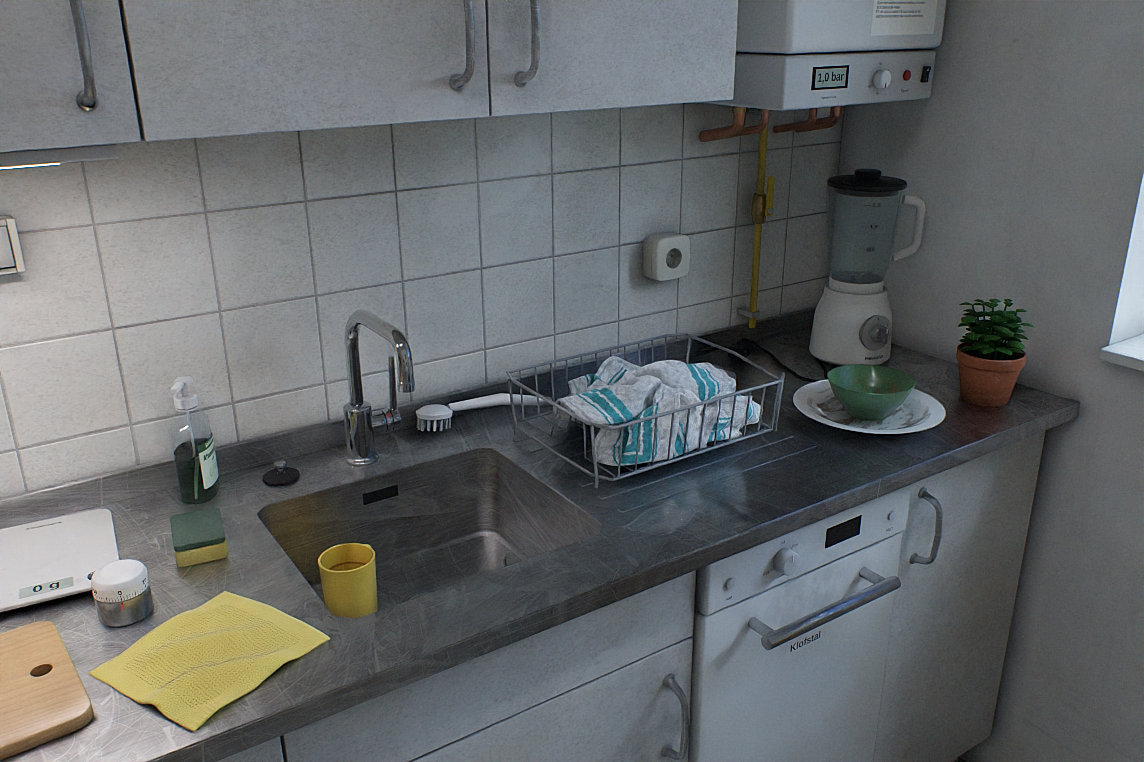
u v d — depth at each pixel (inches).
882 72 66.82
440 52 46.70
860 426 65.58
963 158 73.42
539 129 65.90
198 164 54.35
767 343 82.86
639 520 54.10
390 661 42.29
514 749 50.03
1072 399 70.09
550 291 70.34
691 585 54.07
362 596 55.06
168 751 37.22
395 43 45.34
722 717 58.55
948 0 71.79
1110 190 64.82
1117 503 68.87
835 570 60.67
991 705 79.75
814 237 84.31
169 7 39.65
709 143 74.61
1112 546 69.84
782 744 63.10
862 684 66.49
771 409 69.06
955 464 62.67
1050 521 73.56
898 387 67.84
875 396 64.28
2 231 48.81
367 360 63.76
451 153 62.78
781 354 80.16
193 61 40.74
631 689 53.81
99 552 50.03
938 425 66.10
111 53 38.98
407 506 61.60
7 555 49.84
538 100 50.45
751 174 78.00
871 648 65.77
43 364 52.90
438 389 67.46
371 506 60.14
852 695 66.18
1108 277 66.12
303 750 42.66
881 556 63.13
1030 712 78.58
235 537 52.76
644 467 60.42
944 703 75.03
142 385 56.17
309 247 59.32
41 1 37.16
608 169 70.05
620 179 70.90
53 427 54.14
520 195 66.58
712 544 51.51
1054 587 74.43
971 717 78.34
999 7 68.64
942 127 74.37
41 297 51.89
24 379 52.59
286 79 43.07
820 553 58.97
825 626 61.88
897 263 80.45
